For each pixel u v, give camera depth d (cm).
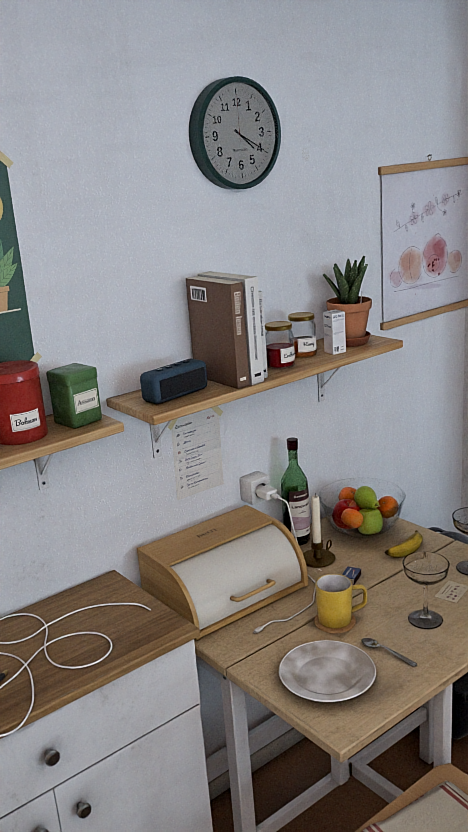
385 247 229.6
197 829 180.0
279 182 201.2
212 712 225.5
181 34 175.3
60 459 178.2
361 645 174.7
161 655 160.9
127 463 189.7
